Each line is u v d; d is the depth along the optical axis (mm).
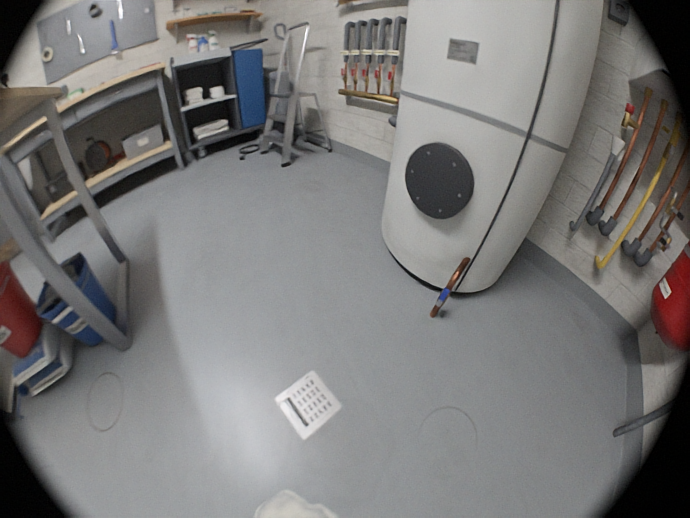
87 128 1062
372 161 1506
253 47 1826
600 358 436
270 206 1150
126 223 1045
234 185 1338
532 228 812
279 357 585
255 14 1456
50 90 222
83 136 1062
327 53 1320
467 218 529
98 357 456
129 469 253
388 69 1060
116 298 652
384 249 926
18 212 149
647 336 282
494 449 355
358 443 420
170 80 1462
